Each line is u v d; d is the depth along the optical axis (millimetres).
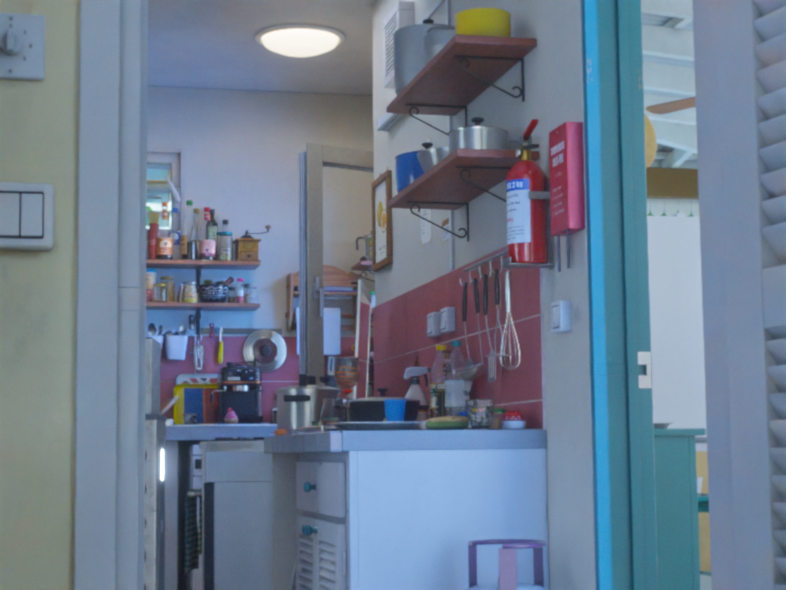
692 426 6002
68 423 1840
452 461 3932
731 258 2030
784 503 1911
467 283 4749
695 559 4376
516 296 4243
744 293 2000
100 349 1844
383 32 5783
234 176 7658
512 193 3942
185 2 6204
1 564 1804
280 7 6288
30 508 1819
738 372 2008
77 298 1845
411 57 4673
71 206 1868
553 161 3830
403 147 5695
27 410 1830
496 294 4230
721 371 2145
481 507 3937
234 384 7206
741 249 2009
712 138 2184
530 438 3983
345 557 3880
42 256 1854
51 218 1832
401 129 5731
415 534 3889
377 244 6085
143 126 1940
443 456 3928
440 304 5079
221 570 5183
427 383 5154
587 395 3696
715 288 2168
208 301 7403
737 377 2009
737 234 2019
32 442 1828
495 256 4294
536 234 3916
